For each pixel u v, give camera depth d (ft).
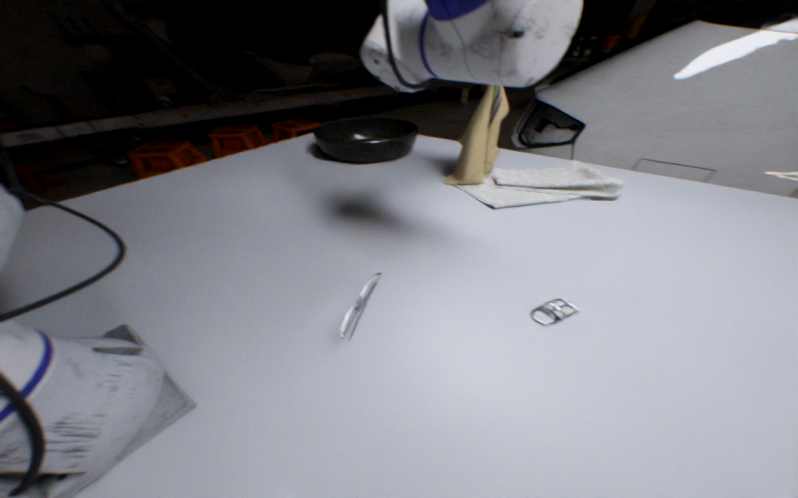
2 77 11.769
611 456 0.850
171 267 1.599
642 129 2.662
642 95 2.591
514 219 1.909
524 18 0.760
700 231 1.748
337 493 0.798
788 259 1.525
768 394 0.979
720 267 1.489
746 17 2.128
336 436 0.910
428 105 16.902
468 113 15.069
